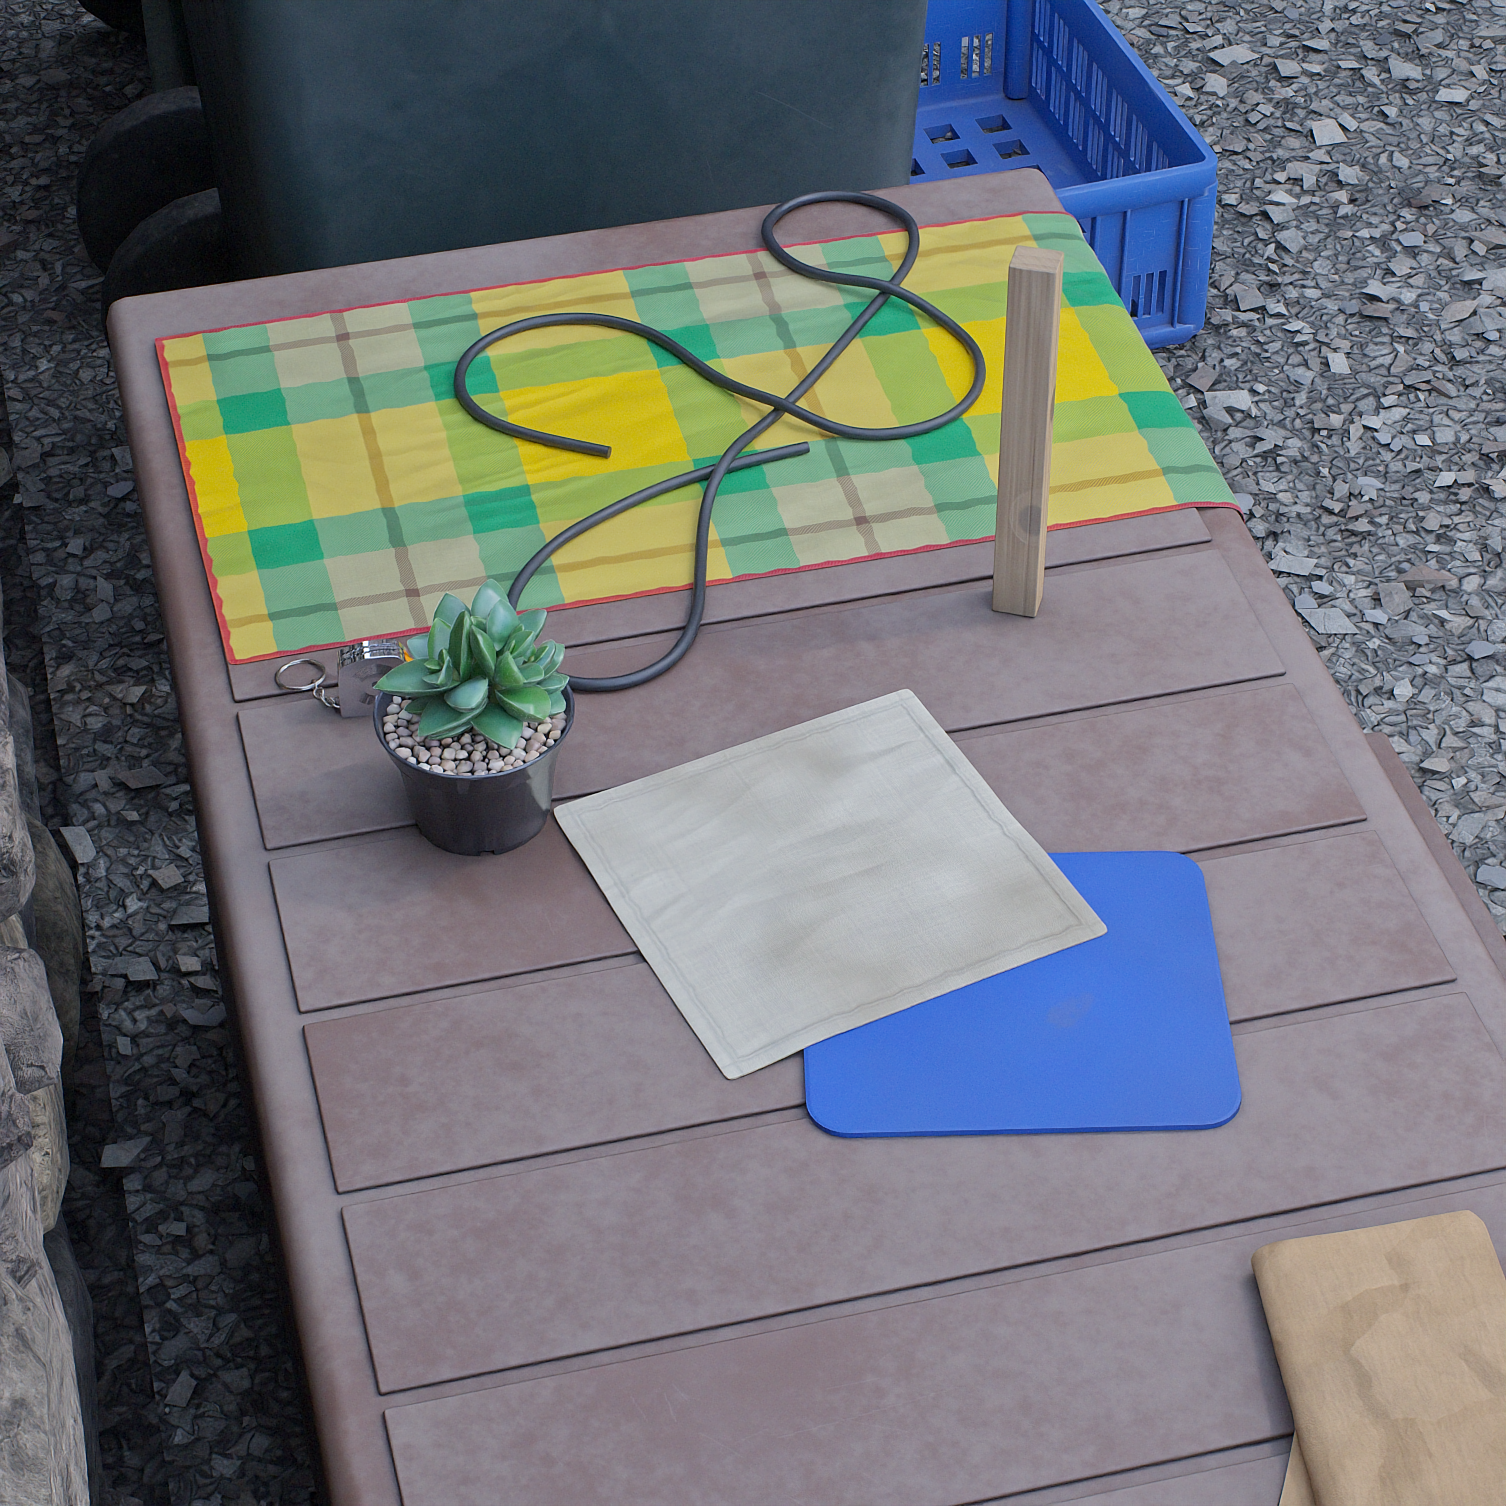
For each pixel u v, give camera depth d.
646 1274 1.384
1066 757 1.611
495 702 1.537
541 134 2.128
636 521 1.743
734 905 1.537
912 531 1.735
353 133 2.090
